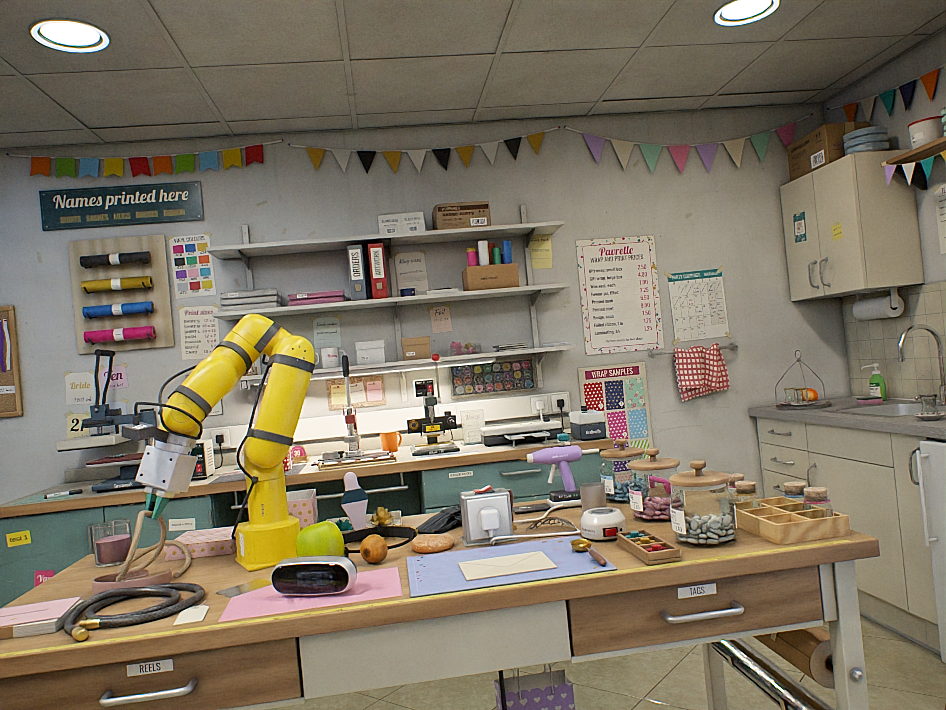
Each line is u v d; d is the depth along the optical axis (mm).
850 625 1294
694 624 1262
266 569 1466
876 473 2916
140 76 2778
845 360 3903
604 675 2849
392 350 3613
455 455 3022
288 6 2373
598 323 3738
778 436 3629
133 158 3475
